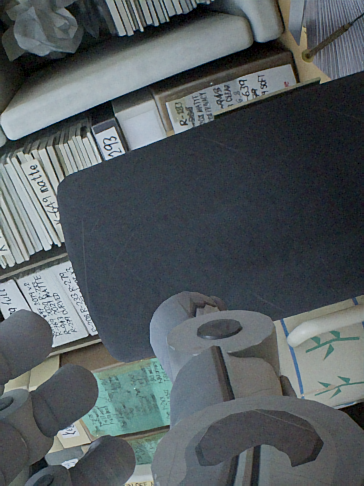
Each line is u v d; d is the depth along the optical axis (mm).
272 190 138
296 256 141
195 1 360
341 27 215
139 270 154
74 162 409
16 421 130
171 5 364
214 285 151
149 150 164
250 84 342
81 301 519
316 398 288
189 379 73
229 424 52
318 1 223
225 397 62
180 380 76
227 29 324
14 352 123
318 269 143
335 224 135
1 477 123
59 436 589
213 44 332
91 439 584
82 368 140
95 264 158
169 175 152
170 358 84
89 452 137
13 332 124
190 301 102
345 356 272
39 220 453
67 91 369
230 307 156
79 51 540
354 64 228
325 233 136
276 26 316
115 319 163
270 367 74
